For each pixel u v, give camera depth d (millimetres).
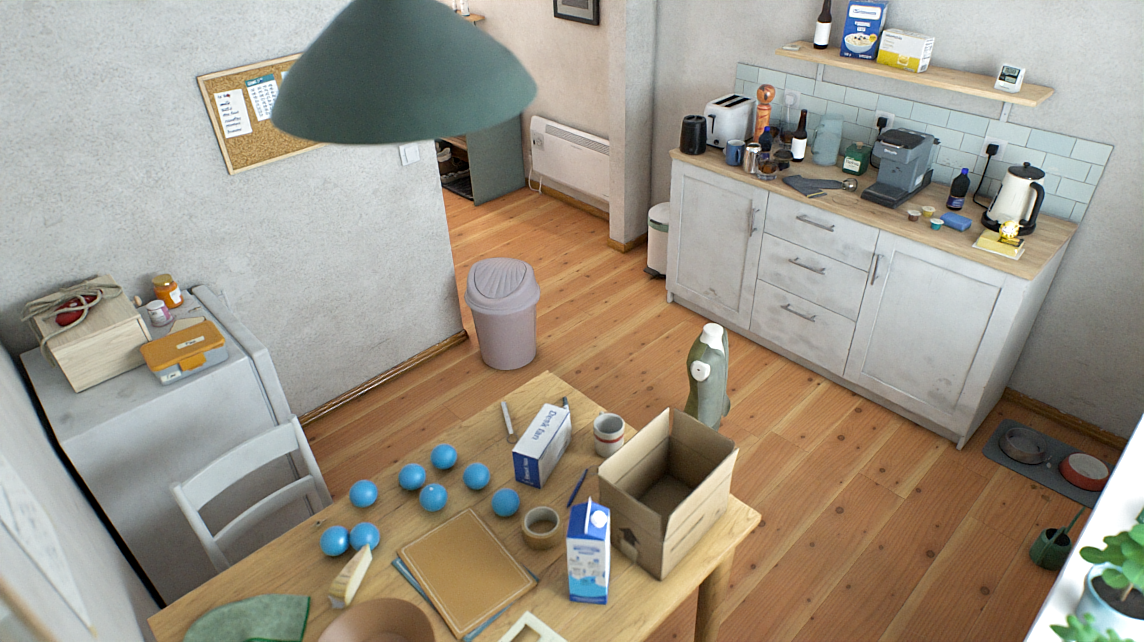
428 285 3240
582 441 1922
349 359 3092
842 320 2950
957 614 2244
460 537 1662
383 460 2879
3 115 1908
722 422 3000
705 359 2435
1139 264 2482
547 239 4378
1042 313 2802
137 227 2265
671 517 1424
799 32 3052
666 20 3544
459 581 1564
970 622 2220
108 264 2248
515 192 4957
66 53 1950
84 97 2022
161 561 2180
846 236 2764
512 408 2040
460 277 4039
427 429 3021
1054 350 2829
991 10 2485
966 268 2463
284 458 2355
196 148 2294
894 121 2905
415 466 1782
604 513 1436
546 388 2108
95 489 1937
